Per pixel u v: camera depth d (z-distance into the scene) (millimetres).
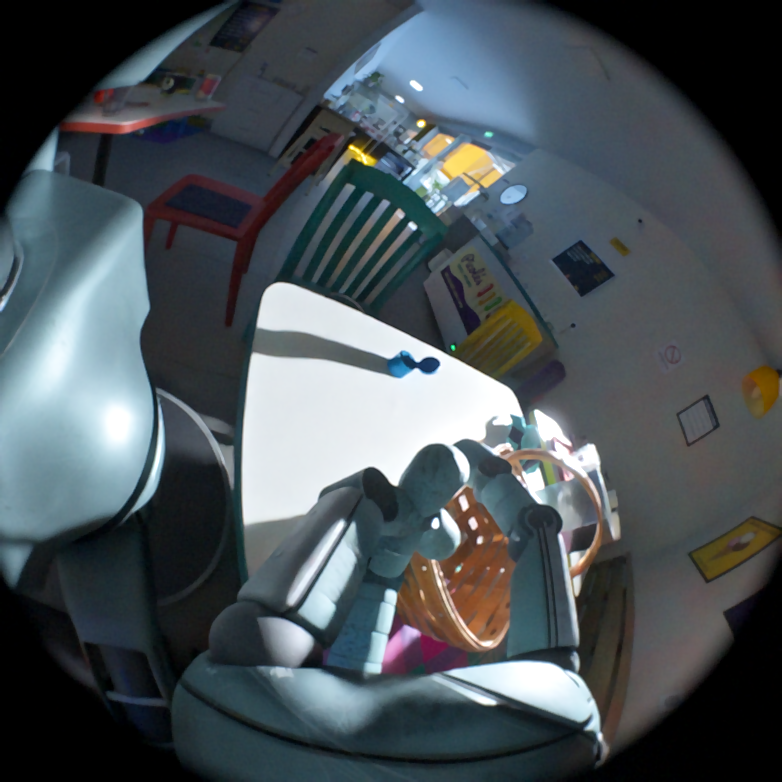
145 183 763
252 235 642
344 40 852
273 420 181
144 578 99
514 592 57
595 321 1718
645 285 1323
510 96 1428
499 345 1237
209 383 812
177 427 487
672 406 1105
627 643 316
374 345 307
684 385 1032
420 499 85
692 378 975
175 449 464
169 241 796
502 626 127
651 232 1195
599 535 123
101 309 60
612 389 1542
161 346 712
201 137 1296
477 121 3013
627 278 1464
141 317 107
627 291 1471
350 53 941
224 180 1295
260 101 1300
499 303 1795
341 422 224
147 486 96
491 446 403
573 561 513
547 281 2136
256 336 200
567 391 1857
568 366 1883
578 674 324
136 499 85
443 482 80
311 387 219
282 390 198
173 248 855
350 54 954
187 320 824
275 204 571
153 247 770
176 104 224
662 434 1143
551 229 2119
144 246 499
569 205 1925
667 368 1165
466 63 1195
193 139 1203
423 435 294
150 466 98
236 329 981
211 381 821
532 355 1991
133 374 84
